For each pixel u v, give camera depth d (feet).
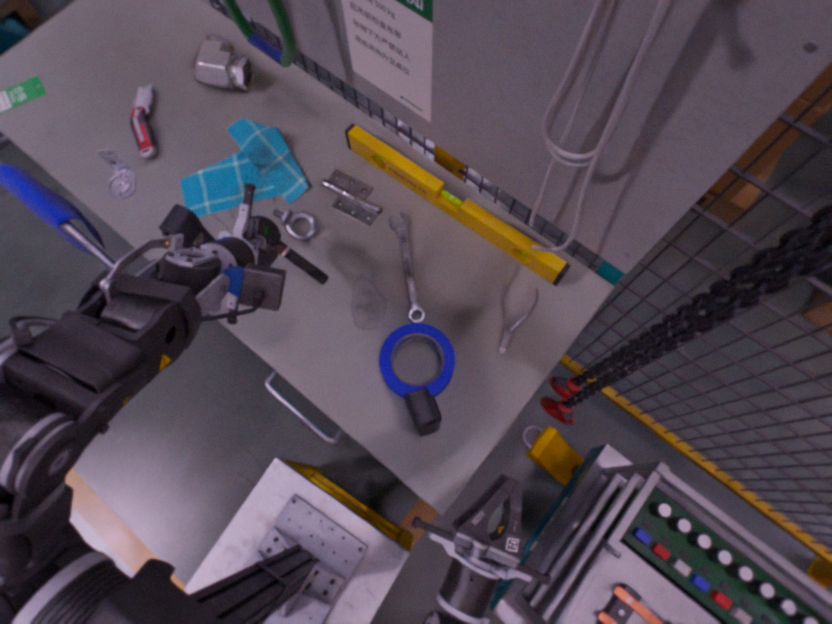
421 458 2.646
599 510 4.020
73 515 5.355
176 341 1.648
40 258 6.274
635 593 3.315
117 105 3.362
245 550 3.805
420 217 3.079
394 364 2.801
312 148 3.240
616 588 3.316
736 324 3.037
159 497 5.397
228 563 3.780
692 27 1.556
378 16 2.490
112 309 1.553
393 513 5.317
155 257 3.020
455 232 3.044
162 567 1.869
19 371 1.322
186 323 1.672
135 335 1.482
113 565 1.718
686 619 3.341
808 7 1.328
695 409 4.176
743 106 1.637
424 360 2.806
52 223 3.333
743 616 3.377
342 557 3.751
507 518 2.071
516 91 2.257
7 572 1.452
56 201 3.387
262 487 3.941
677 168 1.996
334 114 3.318
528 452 5.339
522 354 2.809
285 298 2.929
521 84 2.205
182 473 5.469
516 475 5.416
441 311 2.892
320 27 2.903
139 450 5.549
